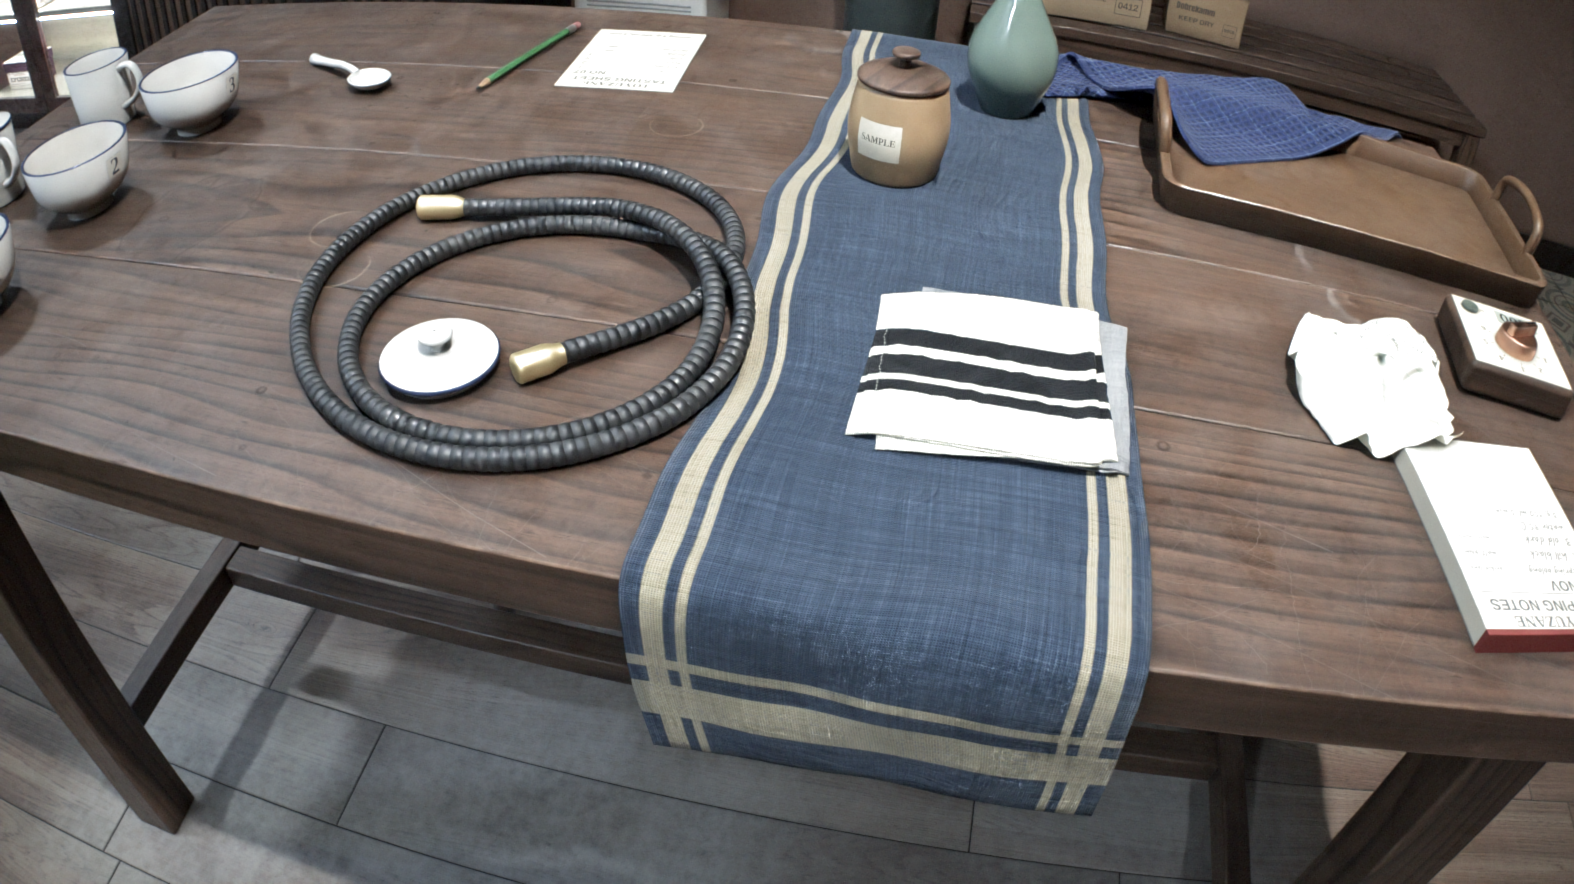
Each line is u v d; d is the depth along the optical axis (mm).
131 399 525
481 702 1248
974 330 589
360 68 892
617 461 508
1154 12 2081
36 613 808
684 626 453
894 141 702
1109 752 453
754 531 475
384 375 535
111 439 499
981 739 455
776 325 597
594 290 619
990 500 498
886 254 663
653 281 628
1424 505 498
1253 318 636
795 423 533
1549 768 1182
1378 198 786
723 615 446
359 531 471
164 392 531
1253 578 466
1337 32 2117
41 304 595
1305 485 517
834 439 526
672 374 541
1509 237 735
